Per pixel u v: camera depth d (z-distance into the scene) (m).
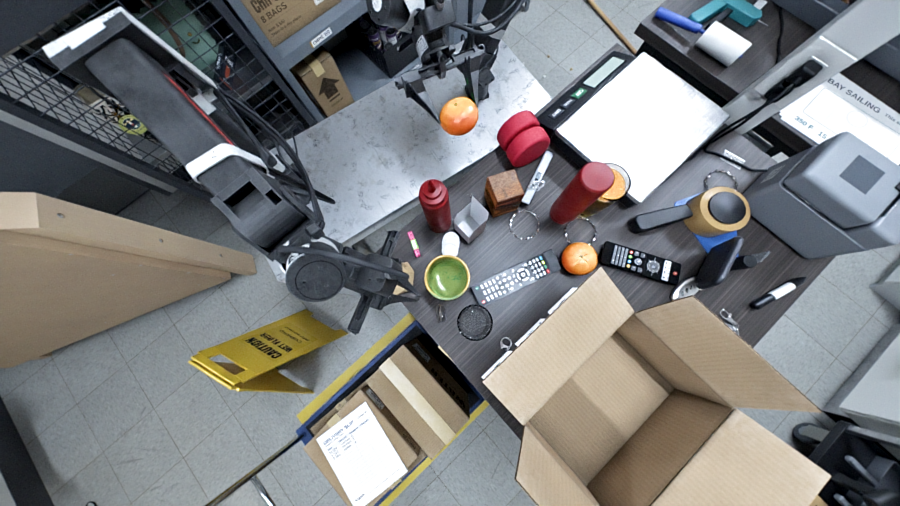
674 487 0.420
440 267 0.612
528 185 0.634
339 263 0.318
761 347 1.403
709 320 0.391
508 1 0.559
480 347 0.600
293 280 0.303
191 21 1.078
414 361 1.000
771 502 0.381
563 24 1.844
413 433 0.953
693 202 0.612
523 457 0.393
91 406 1.483
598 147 0.616
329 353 1.485
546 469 0.408
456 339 0.605
